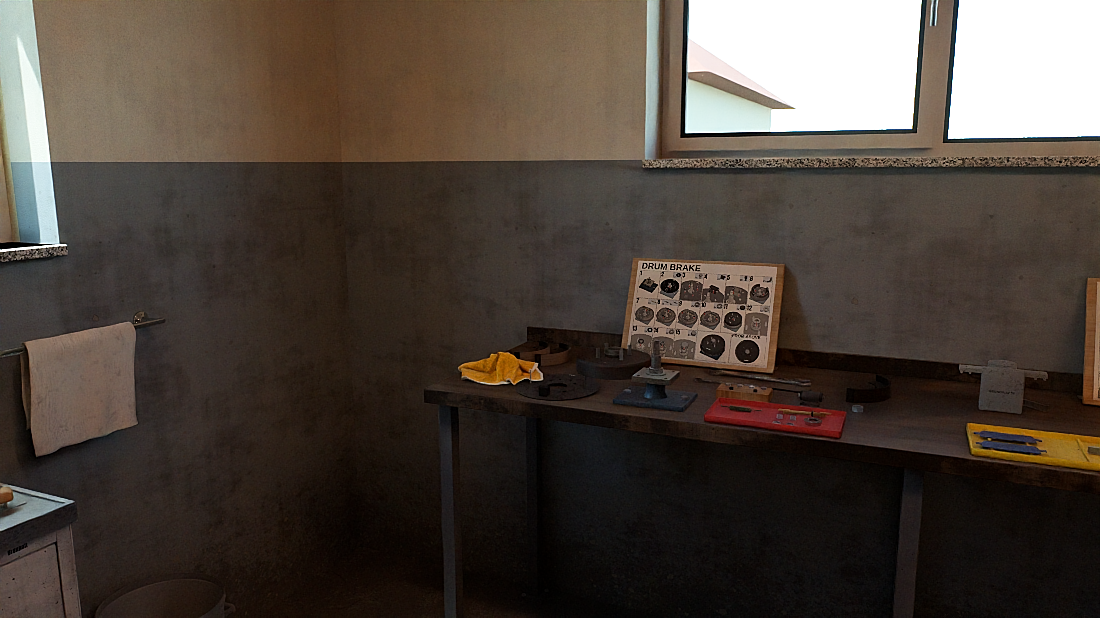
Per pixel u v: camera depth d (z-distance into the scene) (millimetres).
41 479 1990
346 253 2998
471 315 2817
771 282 2339
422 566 3041
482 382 2196
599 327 2622
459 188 2754
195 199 2357
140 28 2154
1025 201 2072
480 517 2941
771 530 2494
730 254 2408
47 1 1923
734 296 2372
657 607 2701
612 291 2583
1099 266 2028
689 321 2408
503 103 2634
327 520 3007
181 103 2289
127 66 2127
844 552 2411
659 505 2637
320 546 2981
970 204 2124
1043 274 2081
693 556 2616
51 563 1468
